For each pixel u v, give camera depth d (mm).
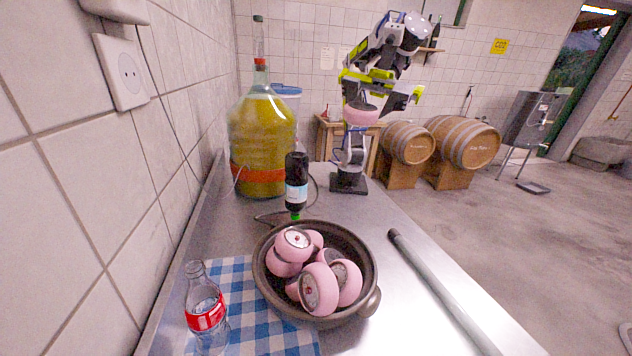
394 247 558
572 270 1642
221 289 428
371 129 2218
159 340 292
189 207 525
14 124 157
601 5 2829
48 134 182
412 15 436
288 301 397
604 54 3321
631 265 1721
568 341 1187
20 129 161
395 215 684
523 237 1957
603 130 3748
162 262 372
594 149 3551
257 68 623
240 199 717
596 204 2574
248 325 371
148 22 296
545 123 2593
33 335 162
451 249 1771
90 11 226
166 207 399
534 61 2826
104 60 247
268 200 720
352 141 748
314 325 333
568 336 1211
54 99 190
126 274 274
